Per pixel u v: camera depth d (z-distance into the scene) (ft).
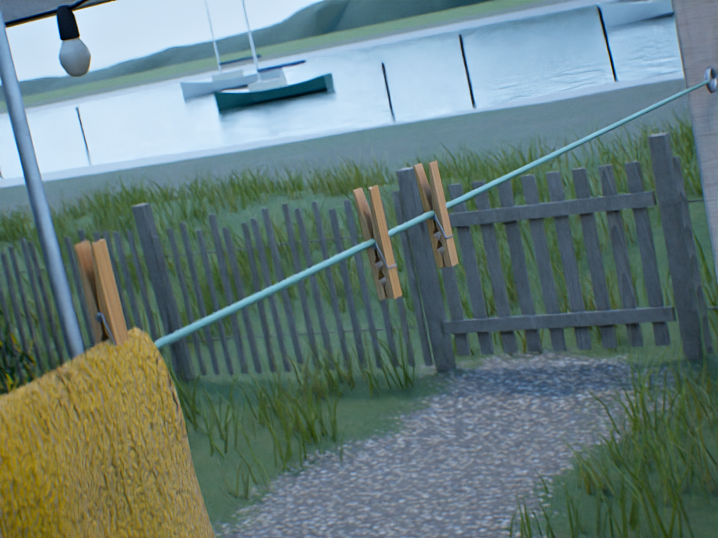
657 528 15.618
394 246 33.245
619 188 35.280
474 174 42.043
